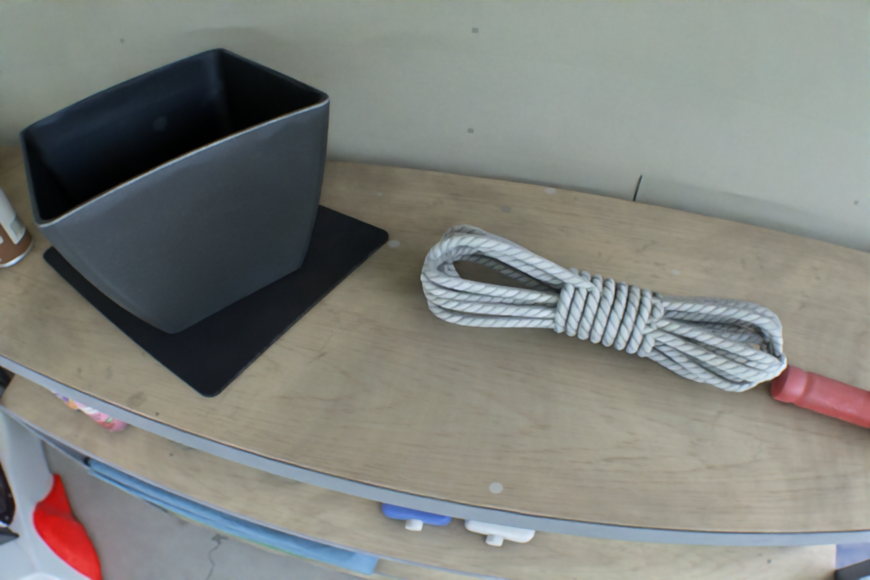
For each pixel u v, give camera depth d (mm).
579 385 347
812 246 449
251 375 354
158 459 711
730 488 284
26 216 495
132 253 274
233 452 322
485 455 312
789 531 255
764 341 329
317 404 338
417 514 638
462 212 476
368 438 321
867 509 253
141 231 268
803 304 394
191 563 1357
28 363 351
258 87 364
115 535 1391
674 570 584
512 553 624
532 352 368
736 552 590
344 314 393
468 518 316
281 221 350
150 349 362
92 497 1483
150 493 984
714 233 459
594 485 295
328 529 649
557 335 378
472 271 424
